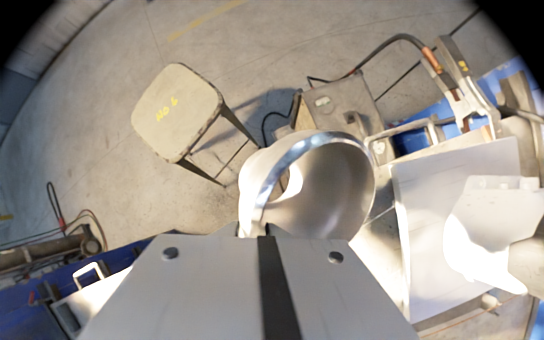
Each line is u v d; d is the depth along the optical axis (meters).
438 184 0.191
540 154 0.155
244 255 0.061
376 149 0.439
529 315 0.222
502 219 0.128
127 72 1.045
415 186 0.196
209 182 1.154
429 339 0.254
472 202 0.169
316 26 0.871
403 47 0.827
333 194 0.162
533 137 0.162
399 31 0.802
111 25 0.959
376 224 0.228
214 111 0.498
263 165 0.091
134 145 1.155
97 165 1.220
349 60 0.902
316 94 0.429
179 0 0.889
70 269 0.479
